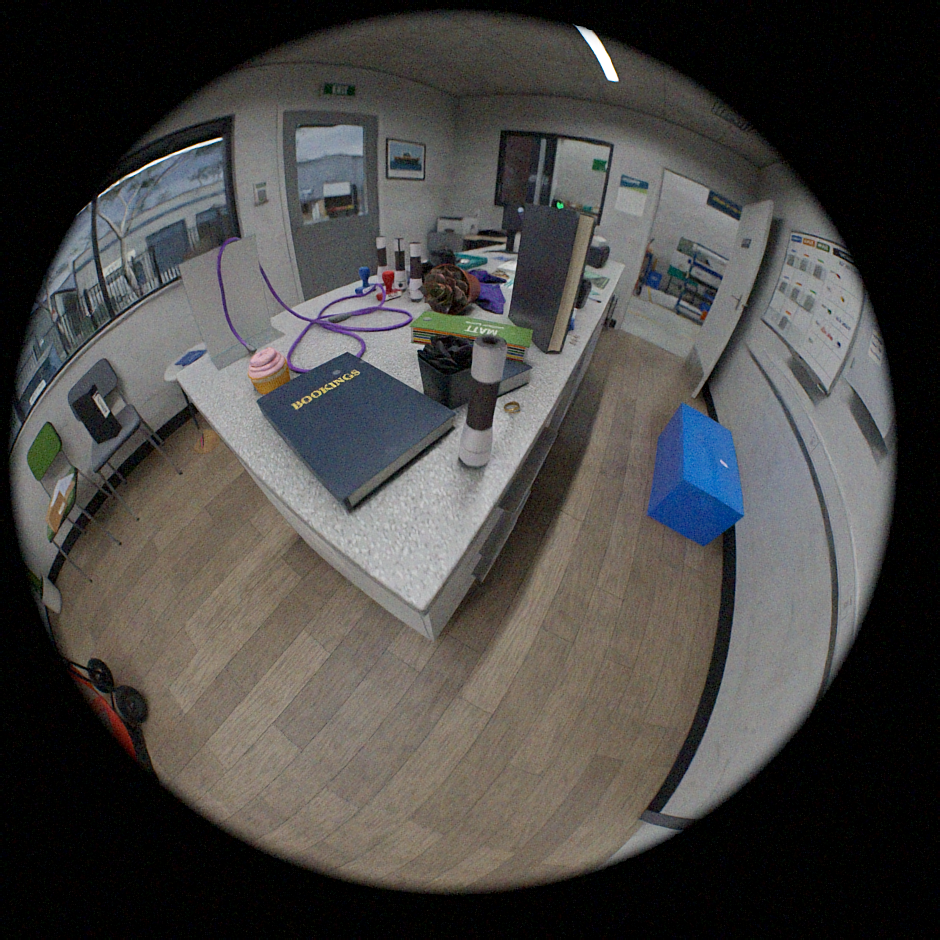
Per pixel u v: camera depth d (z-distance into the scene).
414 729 0.683
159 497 1.166
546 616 0.973
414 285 0.559
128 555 0.886
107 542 0.880
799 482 0.675
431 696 0.770
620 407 1.878
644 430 1.728
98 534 0.884
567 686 0.785
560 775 0.539
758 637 0.553
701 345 2.170
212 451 1.429
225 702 0.608
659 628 0.899
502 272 0.804
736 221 3.027
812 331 0.613
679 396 2.078
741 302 1.334
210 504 1.192
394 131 1.631
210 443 1.430
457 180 2.624
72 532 0.736
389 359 0.419
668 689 0.708
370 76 0.940
